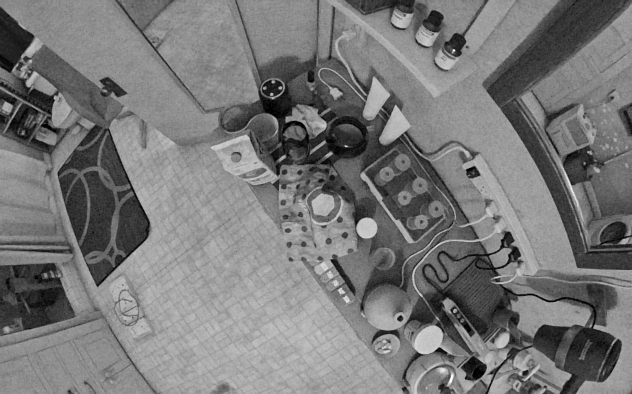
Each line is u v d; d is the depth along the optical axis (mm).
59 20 338
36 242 1105
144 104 984
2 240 772
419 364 552
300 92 711
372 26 328
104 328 1356
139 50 635
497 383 616
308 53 819
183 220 1509
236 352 1391
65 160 1626
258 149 479
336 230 594
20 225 1042
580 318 296
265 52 793
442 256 637
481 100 373
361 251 648
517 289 556
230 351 1393
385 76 602
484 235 617
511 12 190
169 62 740
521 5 165
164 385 1359
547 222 355
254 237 1481
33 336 712
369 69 640
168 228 1506
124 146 1600
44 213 1335
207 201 1519
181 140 1476
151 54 663
